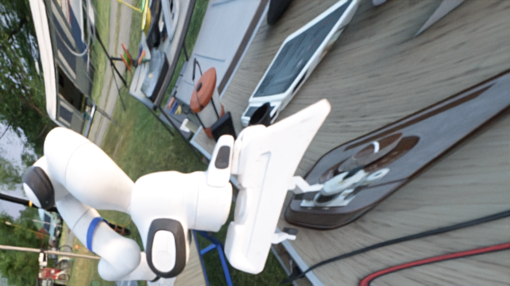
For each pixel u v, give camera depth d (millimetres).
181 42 595
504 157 185
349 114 234
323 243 239
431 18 212
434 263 191
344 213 197
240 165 178
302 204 219
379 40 233
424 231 195
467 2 208
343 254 223
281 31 309
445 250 189
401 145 187
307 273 257
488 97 177
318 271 244
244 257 223
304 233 260
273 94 286
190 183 194
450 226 188
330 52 258
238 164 180
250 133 156
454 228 186
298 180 154
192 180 193
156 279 645
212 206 189
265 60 322
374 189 186
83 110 9054
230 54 456
